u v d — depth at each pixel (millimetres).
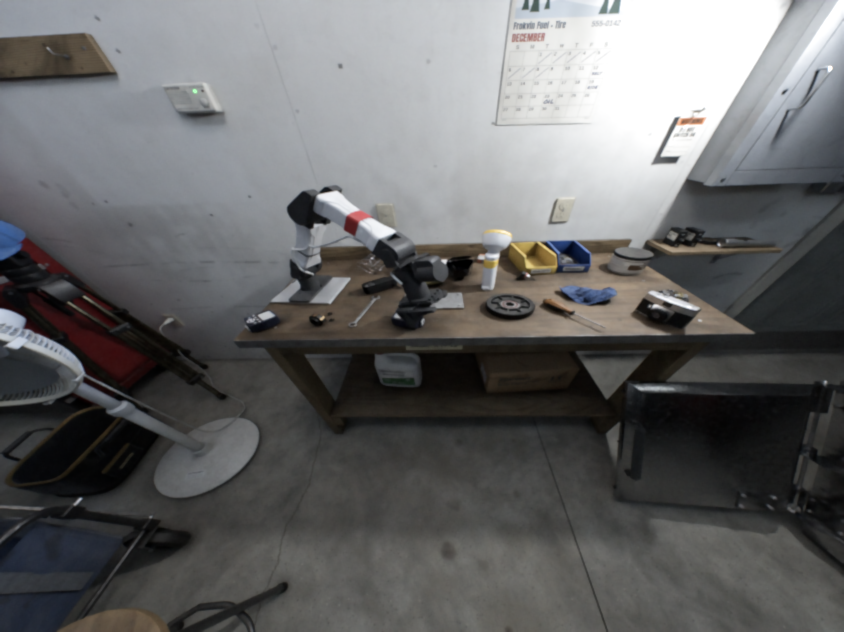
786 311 1425
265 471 1188
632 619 795
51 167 952
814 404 853
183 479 1142
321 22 691
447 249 1150
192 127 860
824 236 1091
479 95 793
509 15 678
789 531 952
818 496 896
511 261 1109
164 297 1406
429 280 605
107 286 1356
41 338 602
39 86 791
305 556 941
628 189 982
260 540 984
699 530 963
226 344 1696
